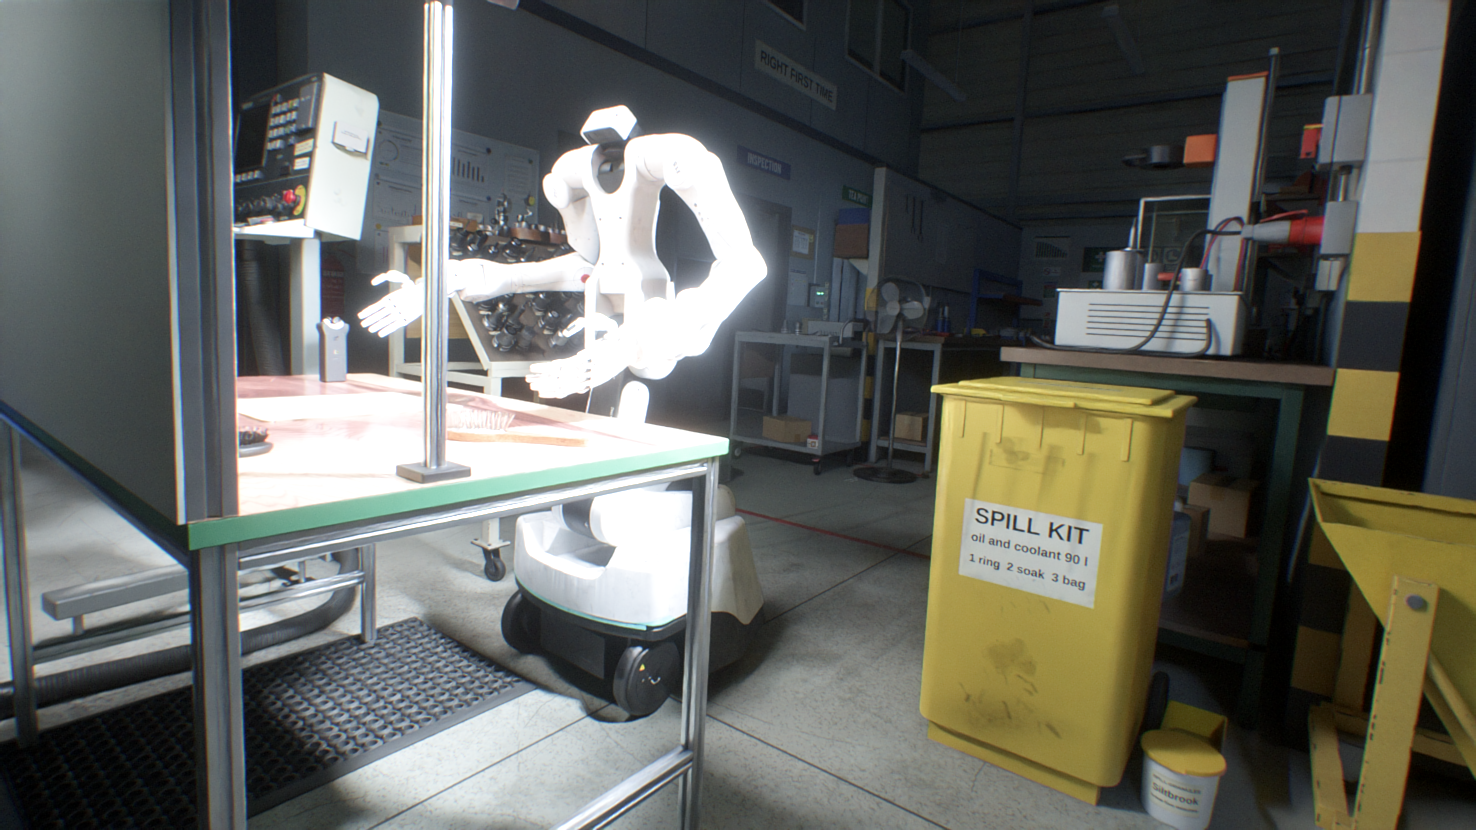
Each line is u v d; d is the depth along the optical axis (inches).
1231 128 81.24
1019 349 79.28
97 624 77.92
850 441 193.56
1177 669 81.42
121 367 26.28
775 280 288.52
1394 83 59.50
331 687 67.33
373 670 70.74
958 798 56.85
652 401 233.68
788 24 270.07
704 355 252.14
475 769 57.19
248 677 67.93
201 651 24.31
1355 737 59.25
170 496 23.31
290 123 89.40
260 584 91.37
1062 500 56.22
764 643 82.89
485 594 92.49
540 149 188.86
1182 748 56.11
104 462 28.78
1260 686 68.47
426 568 100.38
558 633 71.89
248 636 73.06
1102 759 55.69
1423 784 61.59
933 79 291.71
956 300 238.81
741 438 189.79
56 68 30.44
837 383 204.05
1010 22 342.44
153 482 24.47
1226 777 61.35
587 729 63.67
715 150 244.77
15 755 55.14
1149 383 72.79
